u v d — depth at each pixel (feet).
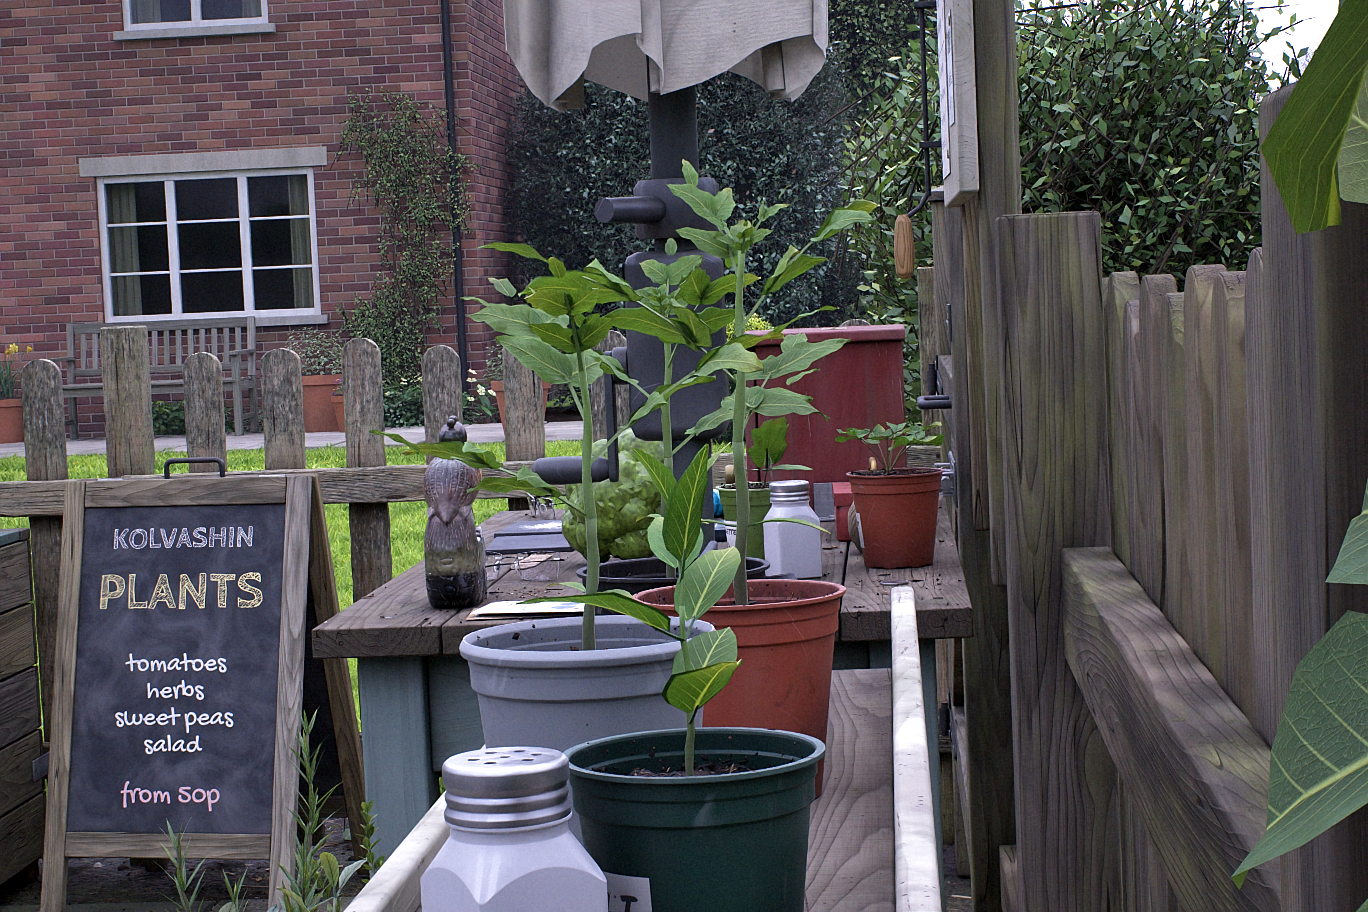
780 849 2.714
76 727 15.150
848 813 3.781
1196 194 18.023
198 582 15.104
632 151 70.537
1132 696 4.568
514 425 16.185
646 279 6.602
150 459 16.522
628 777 2.664
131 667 15.123
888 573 8.391
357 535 16.315
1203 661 4.565
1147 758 4.331
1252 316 3.784
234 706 14.917
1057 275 6.377
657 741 2.925
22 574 16.054
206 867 16.436
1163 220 17.253
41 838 16.217
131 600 15.195
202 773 14.898
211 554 15.113
